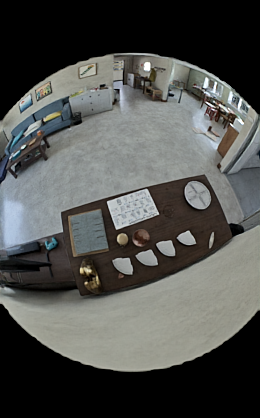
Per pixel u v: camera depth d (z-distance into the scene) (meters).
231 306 0.136
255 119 0.527
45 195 1.749
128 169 1.911
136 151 2.044
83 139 2.163
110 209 0.906
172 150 2.091
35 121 1.930
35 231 1.554
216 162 2.081
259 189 1.983
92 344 0.143
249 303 0.090
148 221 0.885
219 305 0.174
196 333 0.117
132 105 2.734
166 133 2.266
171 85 2.328
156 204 0.927
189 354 0.054
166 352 0.088
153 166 1.944
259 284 0.115
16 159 1.510
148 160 1.983
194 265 0.758
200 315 0.179
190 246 0.832
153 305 0.362
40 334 0.107
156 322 0.230
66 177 1.856
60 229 1.587
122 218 0.887
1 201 1.701
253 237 0.487
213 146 2.260
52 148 2.114
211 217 0.906
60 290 1.181
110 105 2.423
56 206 1.693
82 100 1.983
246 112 1.750
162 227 0.874
